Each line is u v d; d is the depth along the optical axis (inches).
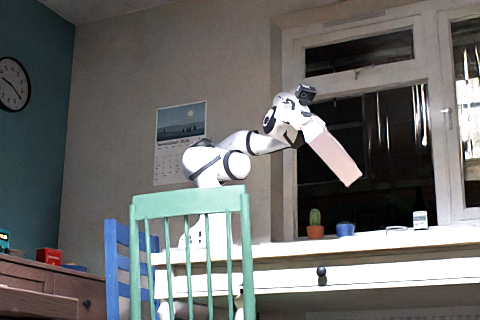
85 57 162.09
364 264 86.67
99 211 149.10
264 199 133.30
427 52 133.17
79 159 155.07
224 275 94.43
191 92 146.79
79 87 160.50
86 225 149.63
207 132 142.58
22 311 33.84
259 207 133.32
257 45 142.81
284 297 95.77
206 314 132.32
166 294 96.56
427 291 88.65
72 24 164.97
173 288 97.25
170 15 154.50
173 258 96.72
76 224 150.84
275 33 145.00
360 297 95.23
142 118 150.52
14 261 116.56
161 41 153.70
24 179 144.55
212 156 102.66
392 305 105.06
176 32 152.56
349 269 87.32
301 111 102.68
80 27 165.23
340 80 139.49
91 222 149.26
